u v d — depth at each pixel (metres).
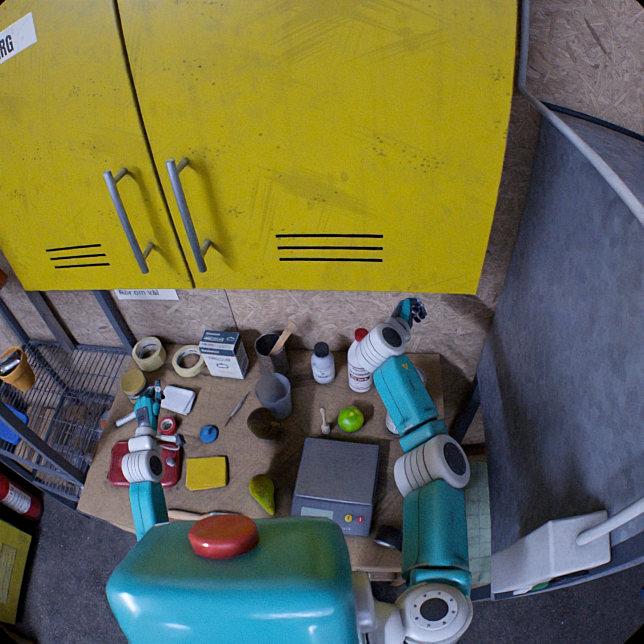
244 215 0.506
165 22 0.315
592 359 0.467
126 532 1.585
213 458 0.936
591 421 0.450
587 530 0.326
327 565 0.184
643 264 0.340
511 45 0.301
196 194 0.486
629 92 0.493
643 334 0.342
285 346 1.170
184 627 0.153
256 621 0.155
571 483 0.476
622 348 0.388
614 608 1.036
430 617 0.290
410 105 0.376
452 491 0.443
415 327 1.055
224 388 1.089
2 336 1.379
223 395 1.074
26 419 1.055
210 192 0.483
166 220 0.520
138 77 0.365
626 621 0.952
